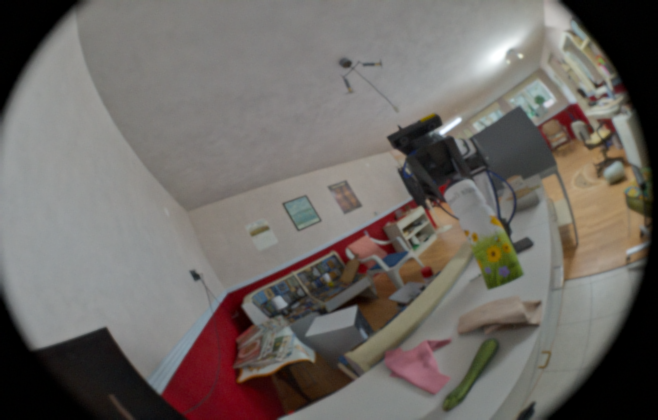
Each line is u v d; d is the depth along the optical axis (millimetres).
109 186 496
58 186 189
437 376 186
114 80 383
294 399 773
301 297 2104
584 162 1002
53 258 125
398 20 697
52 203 160
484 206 224
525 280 269
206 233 2194
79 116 266
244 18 475
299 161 2463
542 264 259
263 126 1411
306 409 211
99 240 341
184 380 298
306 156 2408
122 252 456
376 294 2083
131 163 792
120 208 553
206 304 1090
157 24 283
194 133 1077
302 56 865
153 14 223
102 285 268
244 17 469
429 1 500
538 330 127
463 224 246
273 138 1655
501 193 1141
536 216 451
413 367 247
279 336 1037
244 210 2492
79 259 219
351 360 335
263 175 2355
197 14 345
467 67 1443
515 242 427
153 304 483
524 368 84
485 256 197
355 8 572
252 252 2323
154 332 371
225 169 1755
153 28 289
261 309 1746
